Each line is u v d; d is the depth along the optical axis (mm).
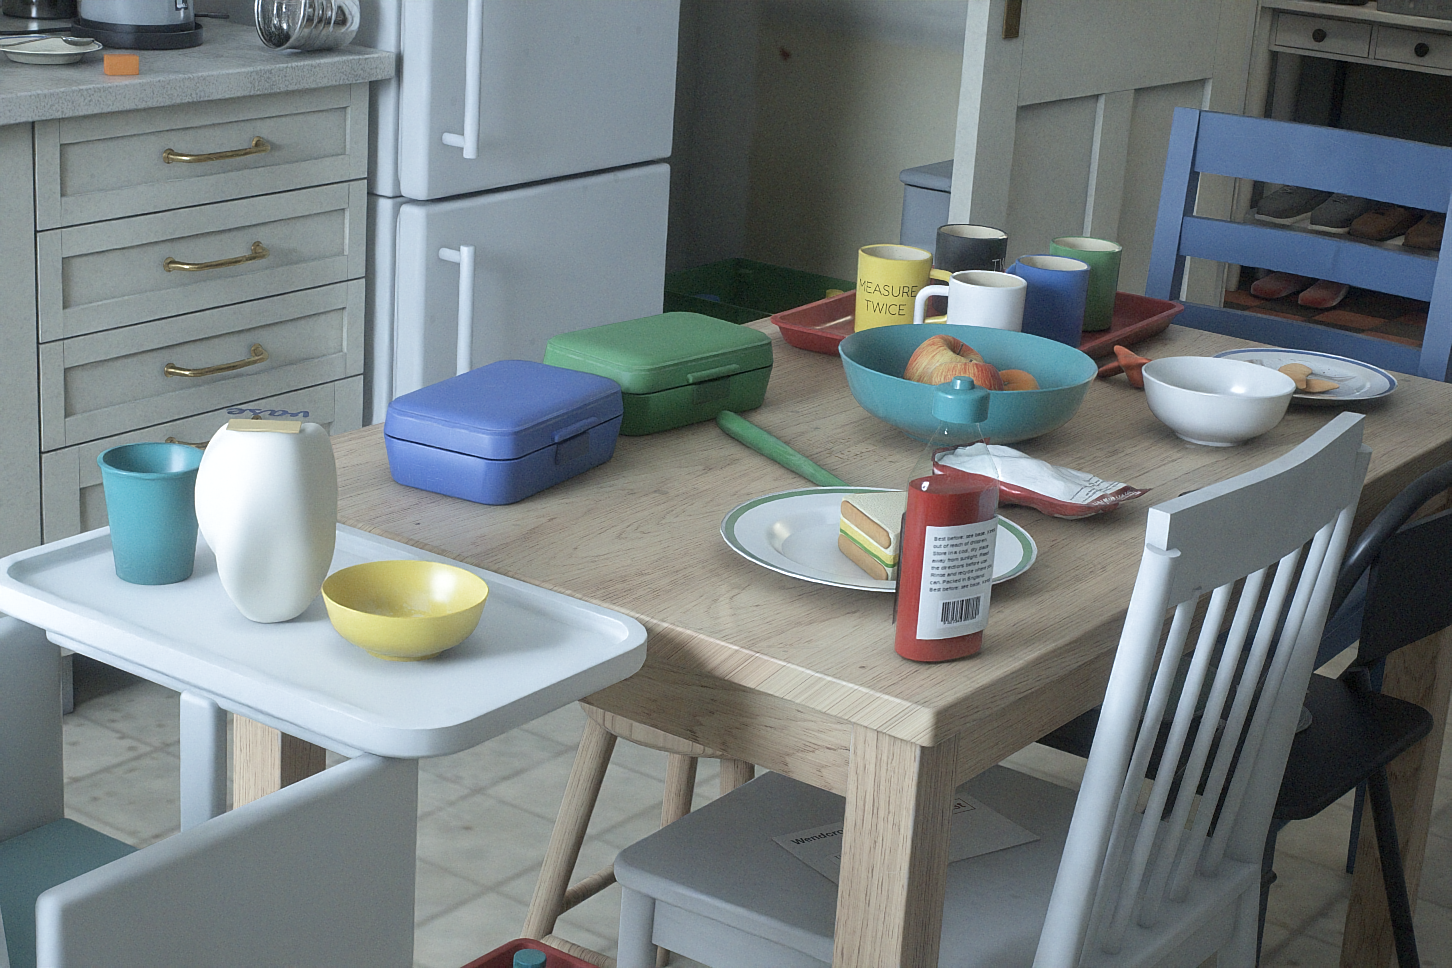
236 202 3455
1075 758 3585
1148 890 2104
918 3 4870
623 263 4061
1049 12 3973
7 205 3143
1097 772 1879
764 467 2291
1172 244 3223
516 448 2120
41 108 3101
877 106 4976
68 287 3262
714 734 1946
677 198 5271
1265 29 6336
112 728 3479
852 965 1886
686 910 2157
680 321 2486
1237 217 6498
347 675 1765
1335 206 6370
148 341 3384
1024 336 2518
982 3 3849
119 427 3378
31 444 3262
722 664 1874
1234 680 2666
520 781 3396
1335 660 4024
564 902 2666
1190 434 2441
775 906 2108
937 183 4516
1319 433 2041
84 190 3246
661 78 4029
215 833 1555
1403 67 6161
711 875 2156
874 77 4966
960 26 4825
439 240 3689
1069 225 4201
